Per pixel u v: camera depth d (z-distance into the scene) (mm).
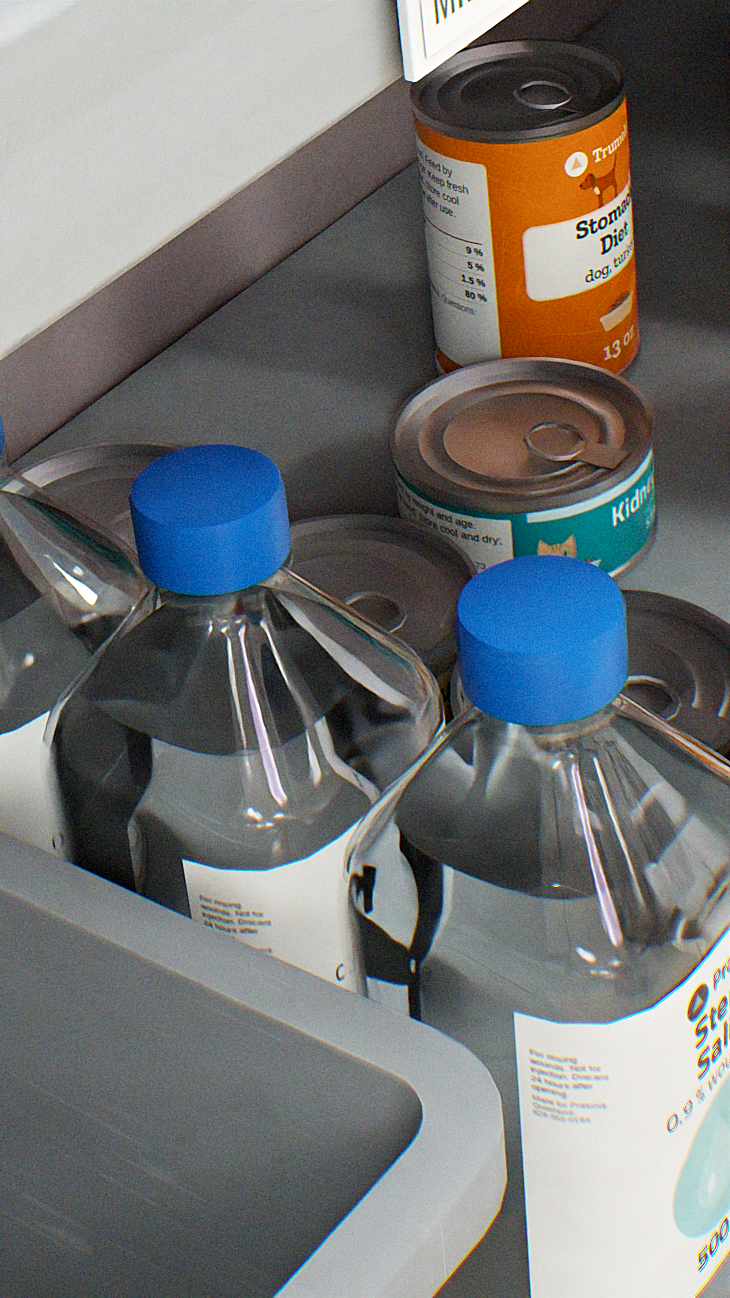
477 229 853
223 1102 425
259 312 969
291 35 245
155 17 229
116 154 228
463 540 775
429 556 748
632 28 1152
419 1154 378
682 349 896
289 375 924
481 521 768
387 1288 357
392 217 1022
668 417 858
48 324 226
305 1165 415
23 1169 473
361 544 759
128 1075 441
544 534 764
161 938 432
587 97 850
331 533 767
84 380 945
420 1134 382
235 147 241
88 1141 456
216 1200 435
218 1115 427
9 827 529
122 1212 455
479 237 854
